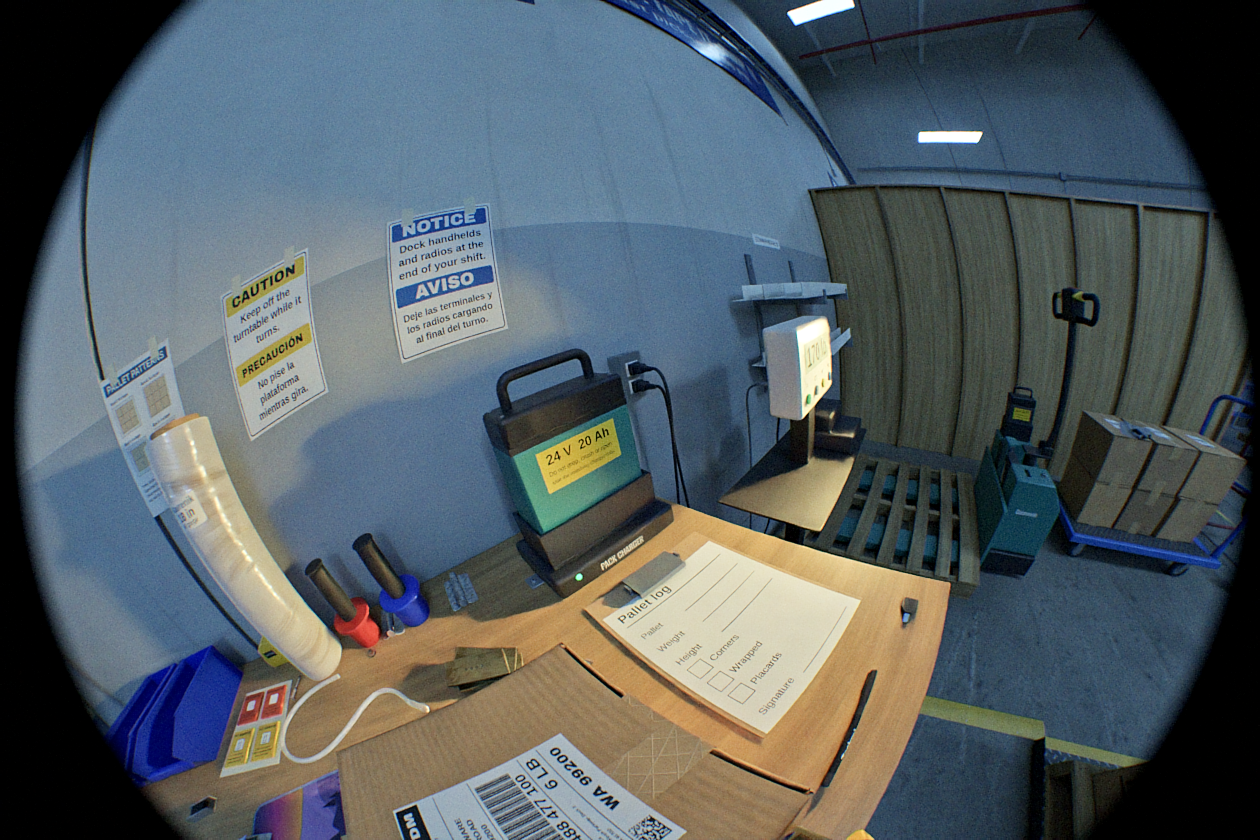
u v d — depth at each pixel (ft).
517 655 1.011
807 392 1.887
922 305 4.761
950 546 2.764
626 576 1.523
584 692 0.481
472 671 0.875
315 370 1.021
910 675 0.484
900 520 3.882
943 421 5.180
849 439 2.184
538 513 1.384
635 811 0.185
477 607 1.366
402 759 0.199
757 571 1.340
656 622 1.195
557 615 1.312
